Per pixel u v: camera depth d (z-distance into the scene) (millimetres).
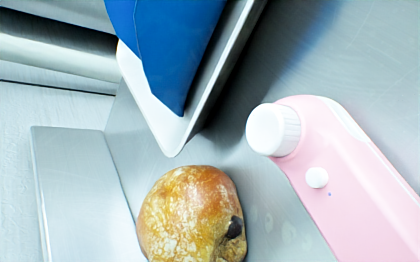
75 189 407
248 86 256
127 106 449
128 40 362
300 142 164
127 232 388
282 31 232
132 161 424
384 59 174
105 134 512
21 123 497
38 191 388
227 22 276
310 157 164
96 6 705
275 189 228
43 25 784
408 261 129
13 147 454
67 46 751
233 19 270
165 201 240
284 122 159
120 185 443
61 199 387
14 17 756
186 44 257
